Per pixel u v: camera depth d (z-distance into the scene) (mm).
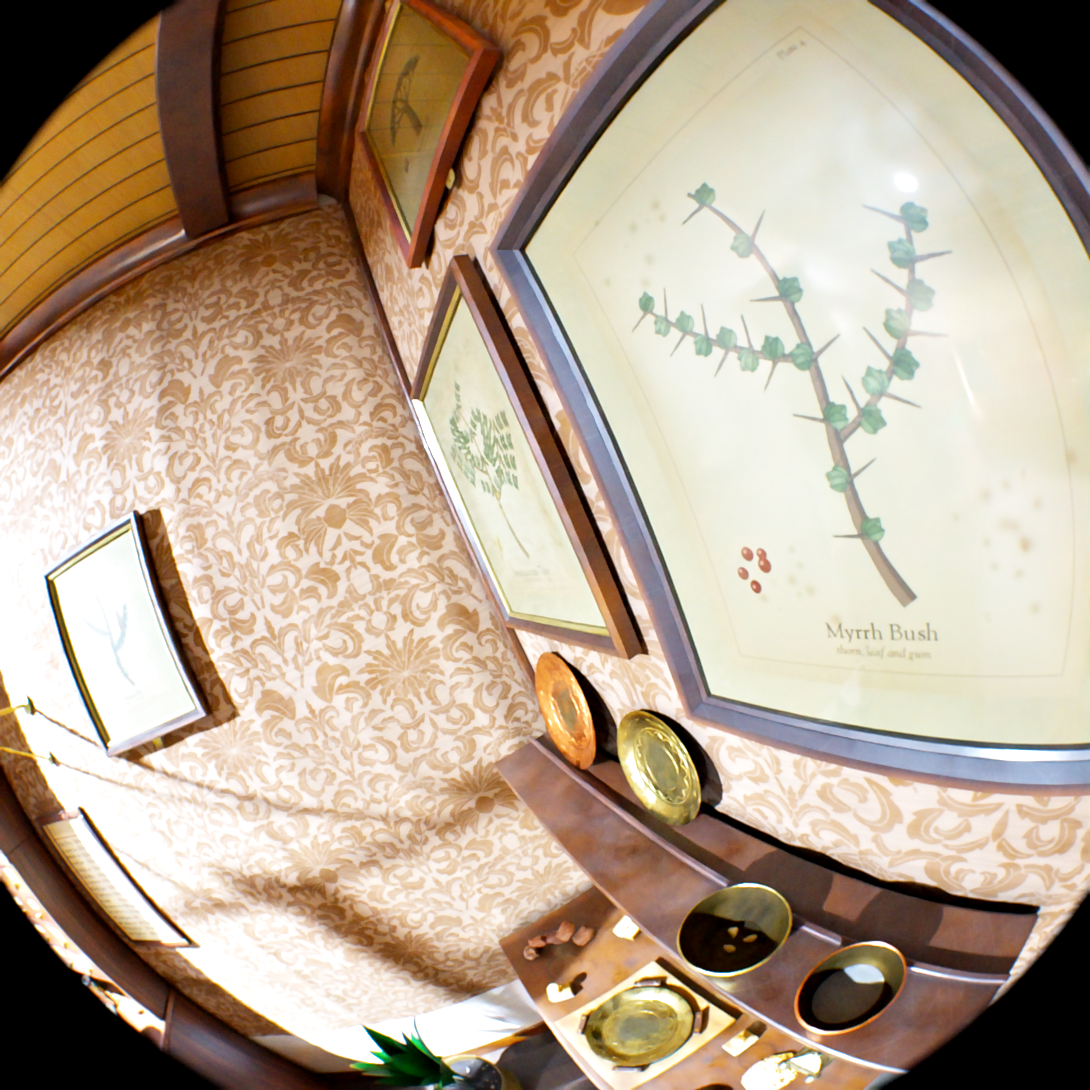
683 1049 241
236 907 466
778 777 299
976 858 101
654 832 410
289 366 732
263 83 311
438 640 808
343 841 642
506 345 399
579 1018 392
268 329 712
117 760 427
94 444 495
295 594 699
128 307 525
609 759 627
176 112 192
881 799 196
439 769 767
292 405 731
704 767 414
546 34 150
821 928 172
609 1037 321
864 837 215
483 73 209
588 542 409
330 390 769
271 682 651
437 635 808
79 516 469
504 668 858
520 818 820
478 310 391
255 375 694
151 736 476
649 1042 283
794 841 297
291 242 738
